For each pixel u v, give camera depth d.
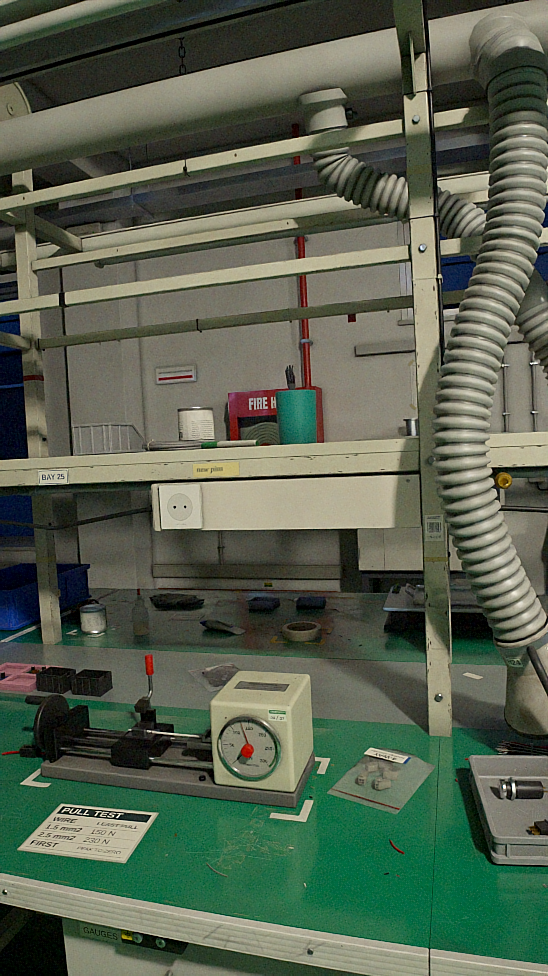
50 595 1.694
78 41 0.894
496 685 1.261
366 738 1.062
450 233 1.252
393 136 1.024
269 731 0.854
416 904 0.663
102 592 2.334
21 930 1.678
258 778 0.864
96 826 0.836
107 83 3.478
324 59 1.175
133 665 1.501
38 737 0.998
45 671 1.380
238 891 0.699
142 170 1.148
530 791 0.828
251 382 4.373
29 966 1.549
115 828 0.830
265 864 0.745
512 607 0.898
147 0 0.781
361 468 1.064
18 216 1.604
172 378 4.521
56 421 4.838
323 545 4.308
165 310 4.517
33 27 0.824
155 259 4.512
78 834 0.819
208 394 4.469
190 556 4.595
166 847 0.787
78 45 0.895
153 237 1.817
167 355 4.537
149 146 4.253
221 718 0.880
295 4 0.823
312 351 4.237
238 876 0.725
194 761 0.930
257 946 0.642
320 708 1.199
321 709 1.195
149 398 4.601
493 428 3.944
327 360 4.212
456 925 0.628
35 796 0.921
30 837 0.815
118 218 4.248
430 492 1.032
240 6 0.823
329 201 1.667
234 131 4.112
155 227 1.814
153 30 0.861
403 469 1.045
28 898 0.723
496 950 0.591
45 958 1.575
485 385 0.872
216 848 0.781
